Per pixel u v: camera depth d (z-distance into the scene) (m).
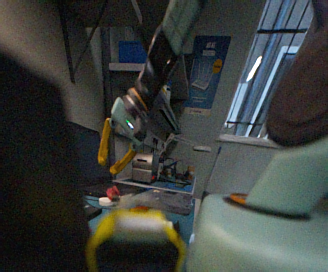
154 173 0.993
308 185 0.142
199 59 1.623
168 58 0.251
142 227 0.076
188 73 1.530
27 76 0.052
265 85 2.611
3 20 0.365
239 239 0.105
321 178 0.137
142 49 0.639
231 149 2.005
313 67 0.116
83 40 0.574
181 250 0.091
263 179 0.157
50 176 0.071
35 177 0.065
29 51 0.429
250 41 1.496
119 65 0.662
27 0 0.396
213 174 2.241
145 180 0.974
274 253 0.094
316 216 0.191
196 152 2.137
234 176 2.180
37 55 0.449
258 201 0.167
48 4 0.441
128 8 0.467
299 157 0.133
